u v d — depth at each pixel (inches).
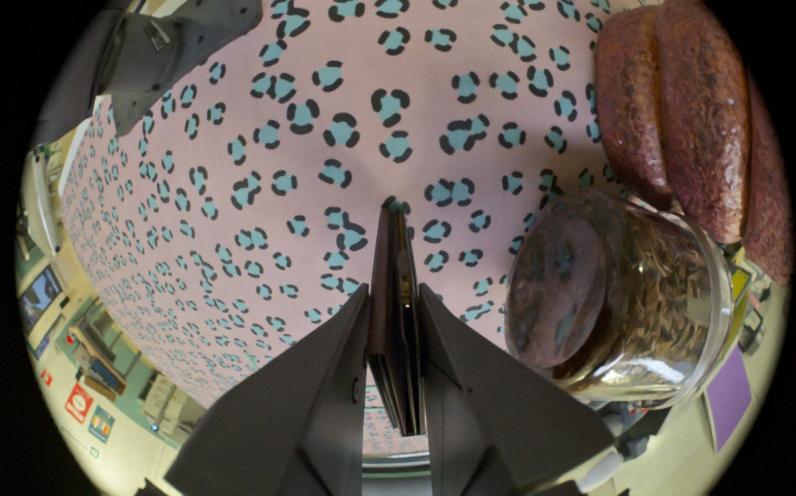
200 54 3.22
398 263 3.93
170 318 8.93
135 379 68.94
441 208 6.62
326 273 7.58
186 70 3.44
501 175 6.15
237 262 7.20
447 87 4.90
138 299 8.22
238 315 8.60
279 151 5.48
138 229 6.02
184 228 6.31
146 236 6.25
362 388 2.71
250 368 10.99
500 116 5.28
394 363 3.30
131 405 55.56
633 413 20.83
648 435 19.51
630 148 4.16
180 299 8.13
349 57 4.38
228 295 7.99
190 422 67.45
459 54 4.43
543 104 5.03
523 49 4.22
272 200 6.18
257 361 10.51
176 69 3.20
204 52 3.22
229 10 2.70
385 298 3.32
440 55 4.45
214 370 11.63
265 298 8.09
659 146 3.23
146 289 7.80
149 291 7.87
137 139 4.18
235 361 10.69
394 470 35.22
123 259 6.70
